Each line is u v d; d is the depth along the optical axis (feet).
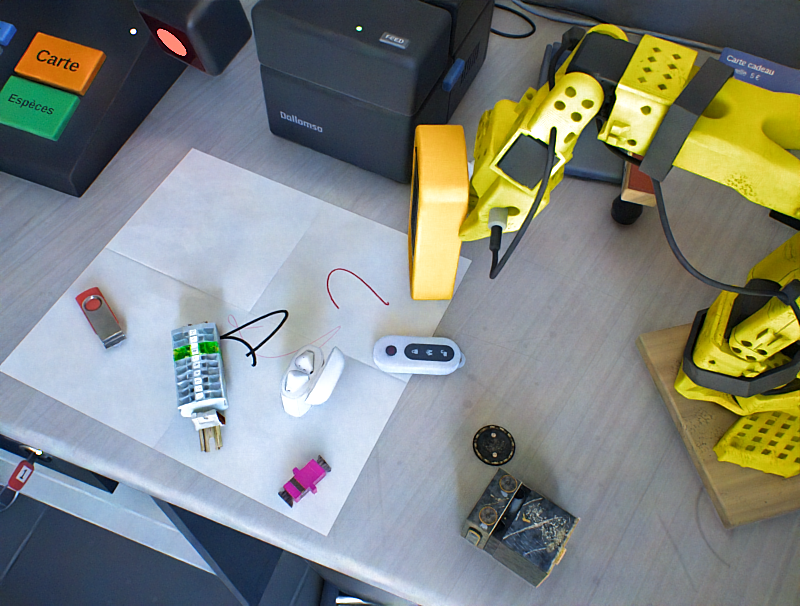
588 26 2.570
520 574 1.548
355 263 1.987
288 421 1.733
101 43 2.133
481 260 2.011
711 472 1.665
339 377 1.801
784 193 1.088
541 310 1.931
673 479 1.696
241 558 3.165
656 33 2.544
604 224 2.097
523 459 1.707
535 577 1.502
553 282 1.981
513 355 1.855
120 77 2.091
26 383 1.758
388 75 1.808
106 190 2.089
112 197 2.077
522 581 1.560
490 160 1.358
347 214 2.077
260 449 1.693
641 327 1.915
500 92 2.376
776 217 2.118
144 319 1.866
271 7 1.841
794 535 1.637
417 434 1.730
